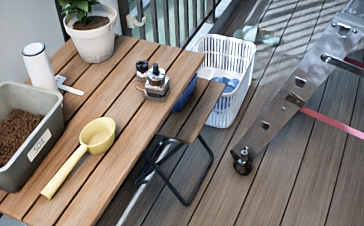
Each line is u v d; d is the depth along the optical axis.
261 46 2.232
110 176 0.761
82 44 0.935
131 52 1.008
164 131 1.301
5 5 0.891
